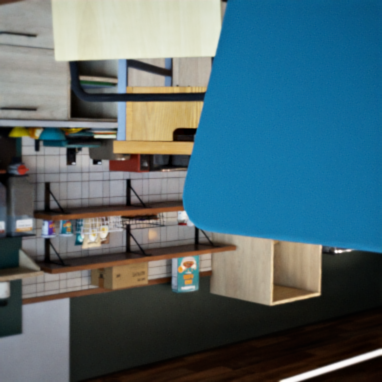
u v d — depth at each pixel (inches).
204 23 67.62
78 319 203.29
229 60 16.65
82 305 203.91
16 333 190.02
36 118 163.63
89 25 72.40
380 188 13.53
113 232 208.96
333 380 209.38
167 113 88.37
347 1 15.07
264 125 15.55
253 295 223.51
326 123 14.62
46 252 194.69
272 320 256.16
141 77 182.16
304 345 243.52
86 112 188.94
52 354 198.42
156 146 89.03
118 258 200.85
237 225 15.30
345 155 14.16
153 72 100.21
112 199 208.08
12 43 158.83
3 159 184.58
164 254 208.46
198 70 194.38
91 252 204.39
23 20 160.25
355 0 14.96
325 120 14.65
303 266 237.71
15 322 189.66
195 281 222.42
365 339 252.27
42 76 164.05
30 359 194.07
